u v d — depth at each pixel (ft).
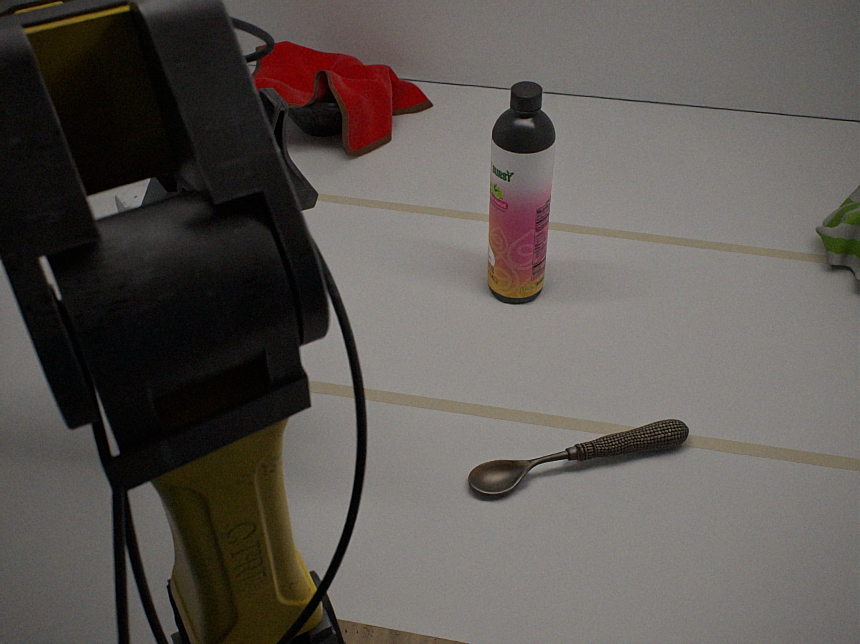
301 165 3.498
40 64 1.027
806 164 3.452
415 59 3.864
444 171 3.456
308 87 3.608
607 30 3.615
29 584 2.256
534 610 2.187
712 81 3.666
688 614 2.174
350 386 2.699
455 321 2.885
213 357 1.014
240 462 1.181
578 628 2.153
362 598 2.216
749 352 2.772
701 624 2.155
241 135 1.002
